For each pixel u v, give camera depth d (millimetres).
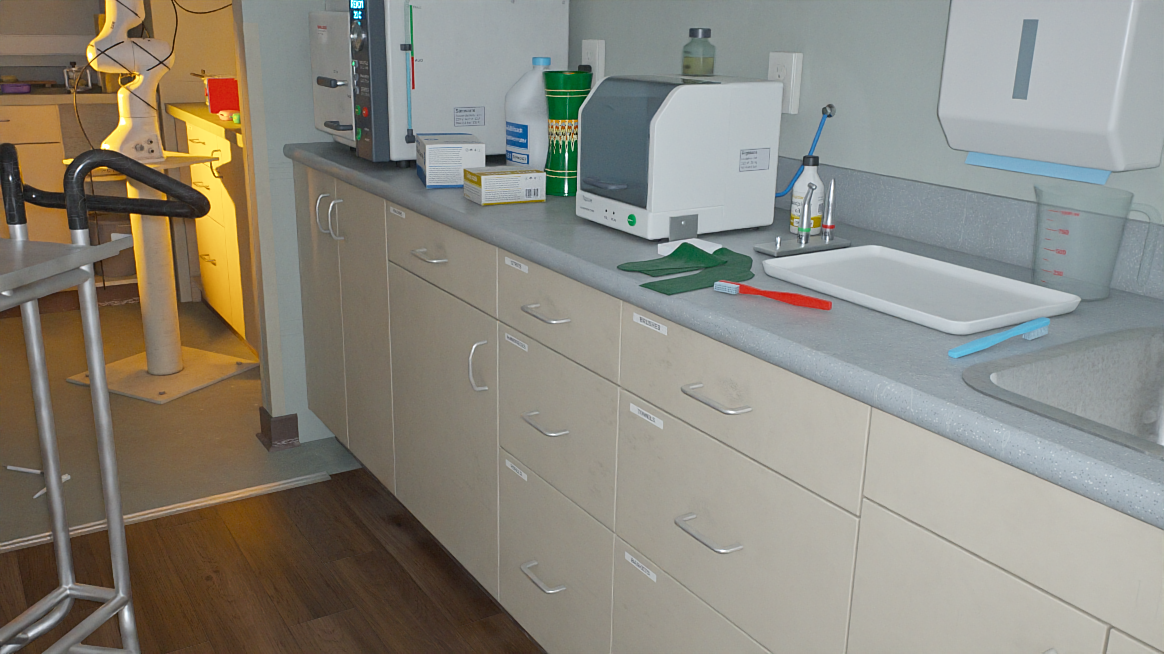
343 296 2698
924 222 1790
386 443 2573
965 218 1718
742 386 1360
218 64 4416
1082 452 947
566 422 1777
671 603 1577
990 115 1523
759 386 1331
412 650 2153
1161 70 1392
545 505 1887
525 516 1964
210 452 3074
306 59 2865
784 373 1287
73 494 2803
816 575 1289
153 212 1804
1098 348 1241
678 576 1550
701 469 1463
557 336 1763
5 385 3574
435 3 2410
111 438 1759
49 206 1854
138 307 4498
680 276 1541
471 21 2468
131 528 2631
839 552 1248
